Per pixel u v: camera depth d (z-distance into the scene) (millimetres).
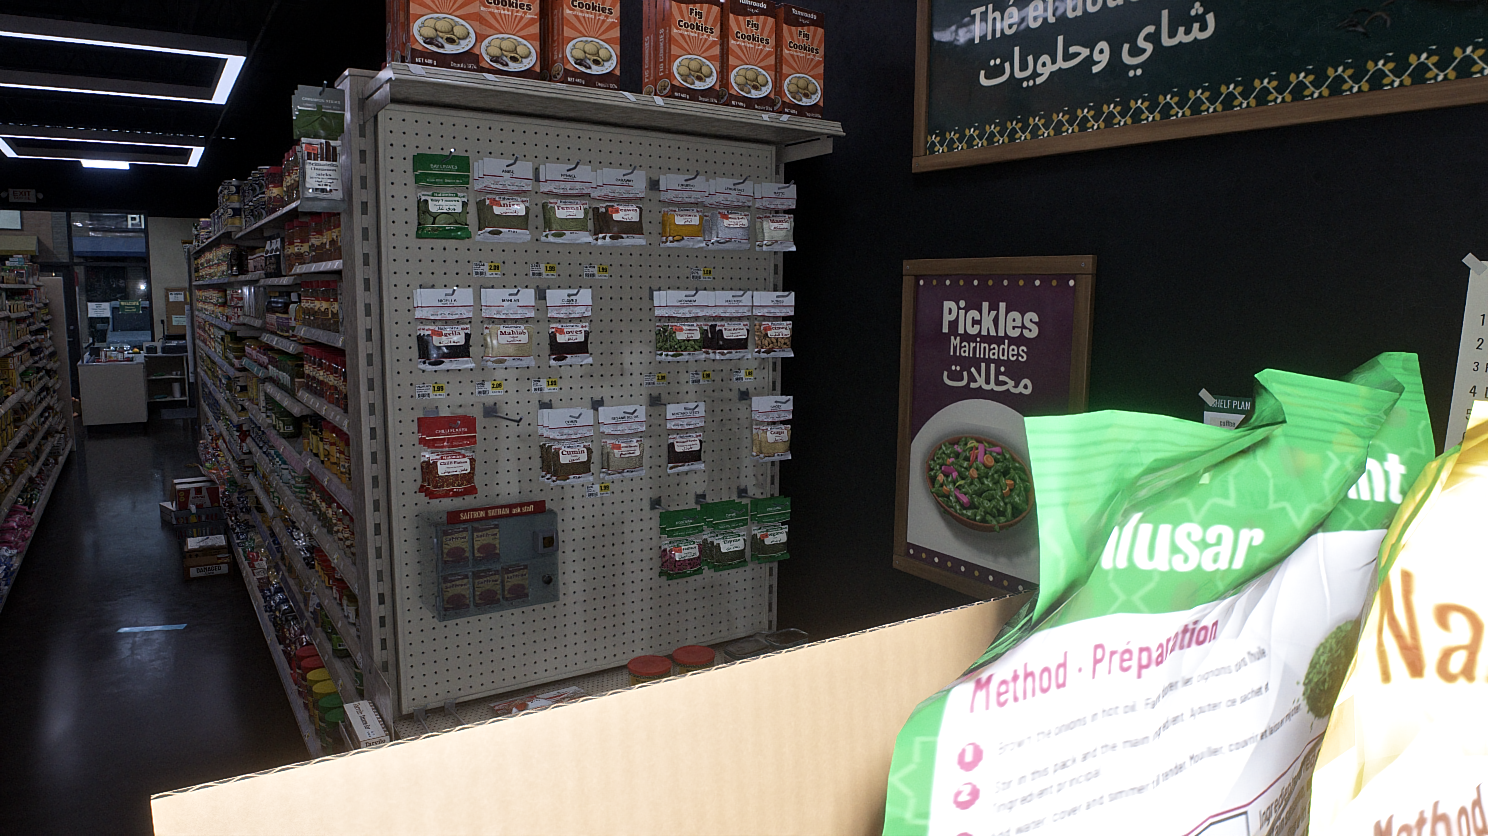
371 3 6283
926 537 2091
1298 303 1385
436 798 205
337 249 2814
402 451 1899
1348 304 1324
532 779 217
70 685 4009
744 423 2370
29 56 9144
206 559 5751
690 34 1910
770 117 2025
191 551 5728
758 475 2415
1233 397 1481
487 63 1754
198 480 6625
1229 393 1487
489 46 1752
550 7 1807
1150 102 1559
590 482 2148
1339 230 1327
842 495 2343
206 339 8110
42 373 8089
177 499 6348
